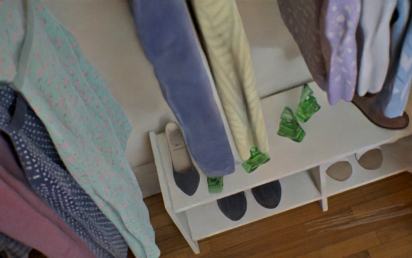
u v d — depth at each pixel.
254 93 0.941
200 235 1.827
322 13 0.860
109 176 1.169
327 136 1.667
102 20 1.395
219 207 1.844
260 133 1.056
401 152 1.844
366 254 1.802
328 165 1.834
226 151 1.075
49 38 1.122
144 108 1.719
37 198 1.125
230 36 0.807
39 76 0.964
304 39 1.137
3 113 0.953
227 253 1.907
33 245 1.174
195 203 1.630
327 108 1.727
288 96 1.787
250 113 1.000
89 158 1.072
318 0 0.881
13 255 1.249
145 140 1.856
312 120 1.713
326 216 1.909
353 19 0.841
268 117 1.755
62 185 1.094
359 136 1.644
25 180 1.186
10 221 1.070
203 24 0.785
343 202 1.926
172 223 2.021
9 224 1.079
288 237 1.894
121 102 1.668
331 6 0.826
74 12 1.353
